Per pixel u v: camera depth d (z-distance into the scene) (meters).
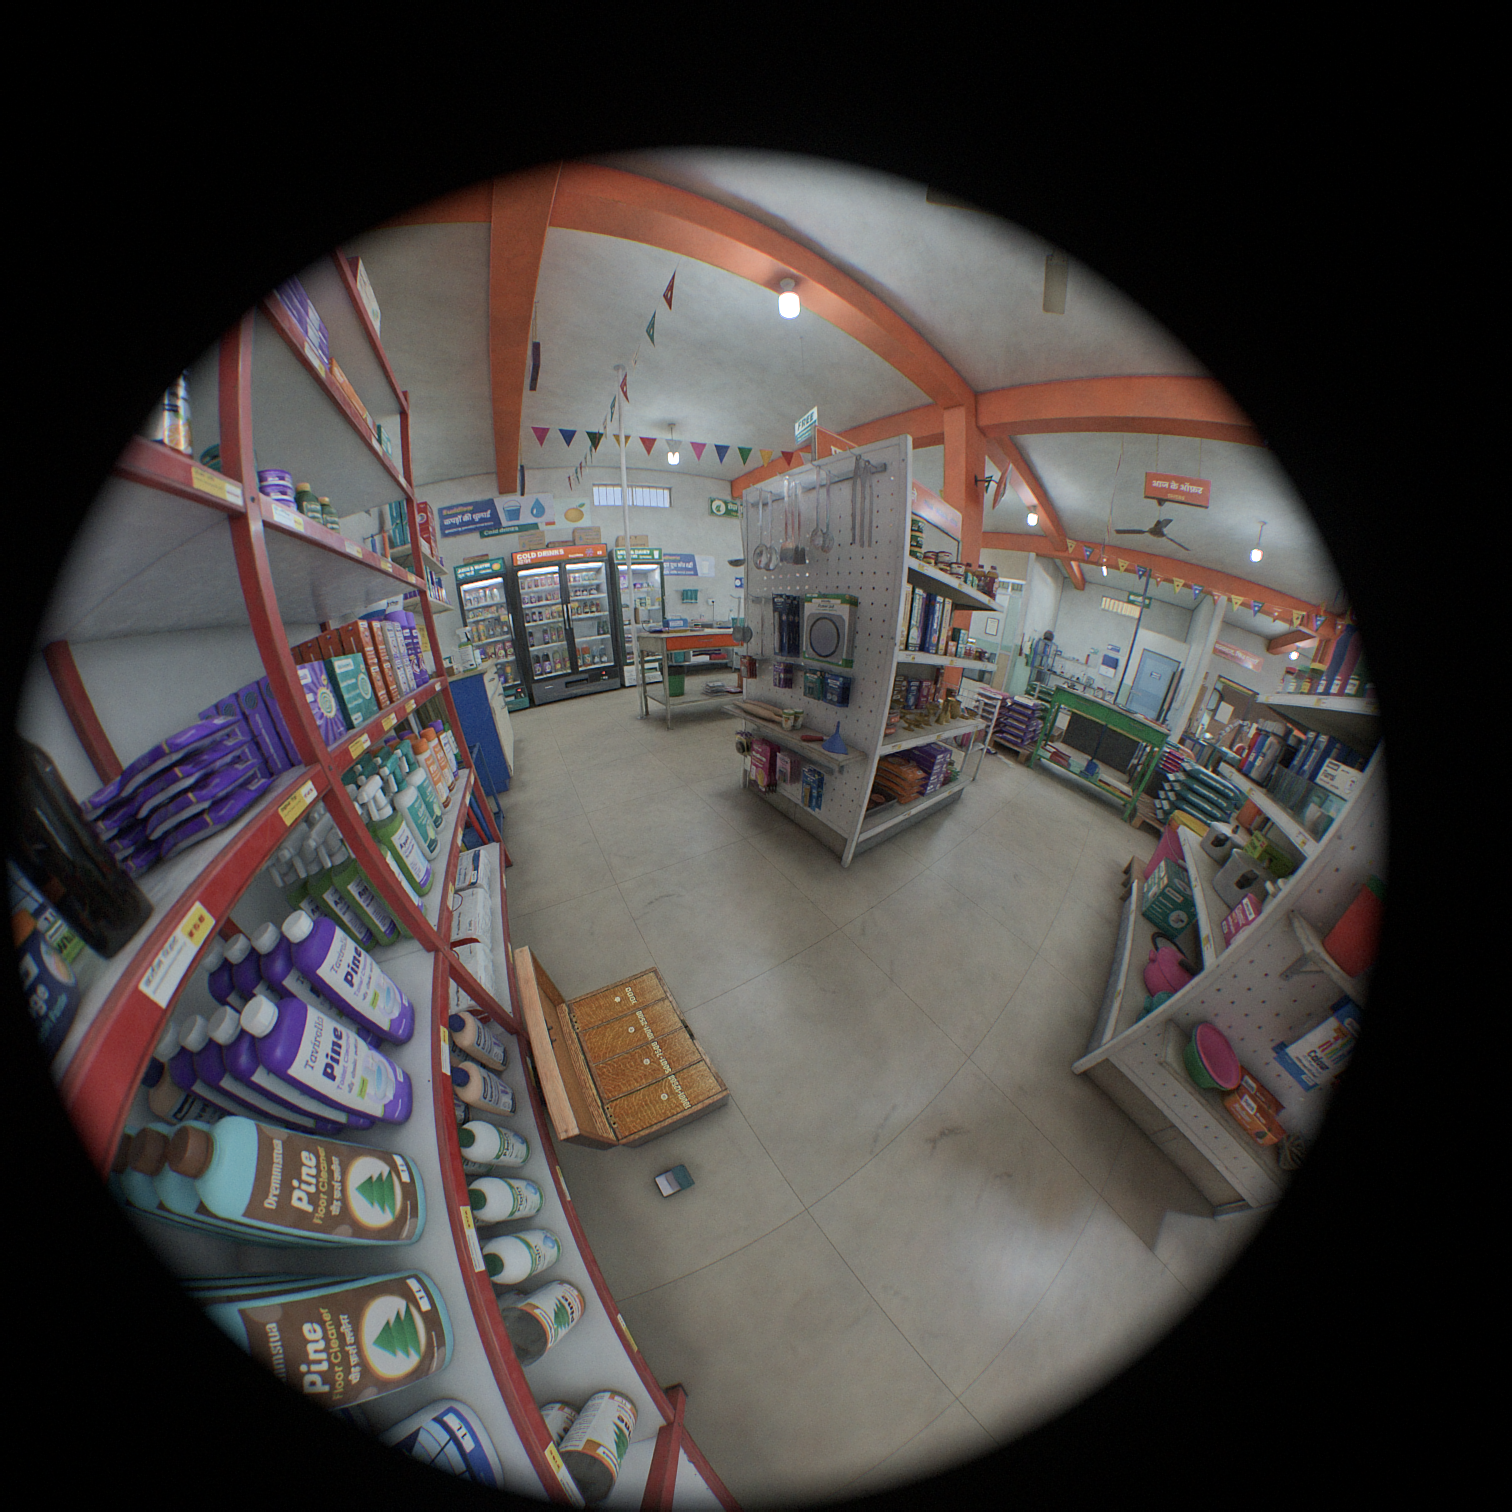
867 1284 0.274
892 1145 0.521
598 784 2.011
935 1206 0.376
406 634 0.644
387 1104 0.219
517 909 1.195
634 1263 0.353
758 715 1.374
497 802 1.678
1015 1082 0.553
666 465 3.085
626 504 1.952
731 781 1.980
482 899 0.934
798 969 0.973
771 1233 0.403
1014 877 1.199
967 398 0.891
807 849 1.447
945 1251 0.285
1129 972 0.554
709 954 1.037
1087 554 2.069
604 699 3.894
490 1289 0.123
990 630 6.290
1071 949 0.837
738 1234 0.407
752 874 1.334
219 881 0.103
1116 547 1.829
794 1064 0.733
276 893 0.382
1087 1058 0.475
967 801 1.760
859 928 1.081
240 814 0.159
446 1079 0.312
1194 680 1.584
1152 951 0.509
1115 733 2.324
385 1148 0.205
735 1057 0.762
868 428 1.763
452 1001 0.629
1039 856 1.297
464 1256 0.136
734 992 0.923
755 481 3.313
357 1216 0.096
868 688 0.972
